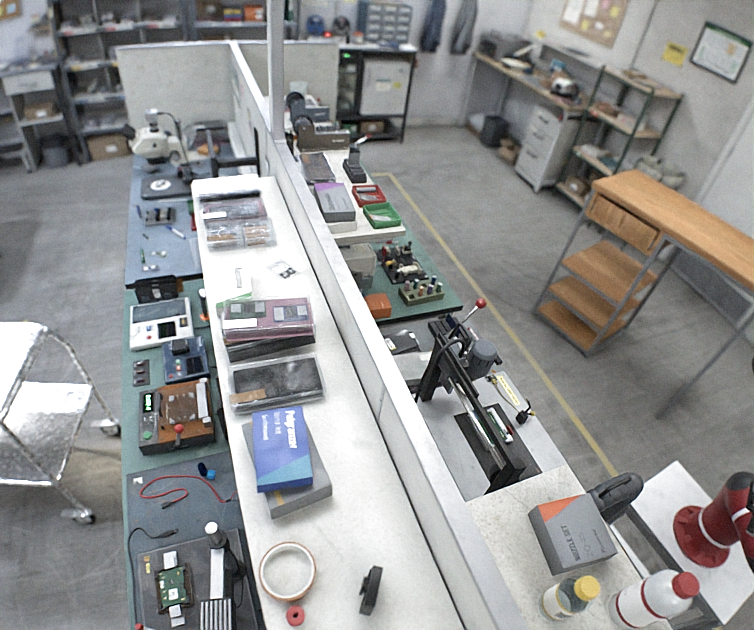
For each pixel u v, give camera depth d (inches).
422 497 27.90
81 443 75.80
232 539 40.79
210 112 97.57
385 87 163.65
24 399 64.22
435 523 26.57
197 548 39.72
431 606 25.51
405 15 152.72
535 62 177.71
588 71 156.94
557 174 166.00
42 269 105.68
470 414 41.68
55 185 133.43
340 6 152.55
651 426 94.82
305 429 29.44
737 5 99.76
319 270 44.06
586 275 99.75
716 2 105.58
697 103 121.63
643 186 91.93
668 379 105.78
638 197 87.33
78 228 118.96
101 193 132.56
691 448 91.70
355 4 153.77
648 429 94.14
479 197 158.49
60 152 138.03
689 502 53.73
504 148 183.02
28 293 99.35
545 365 103.98
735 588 45.85
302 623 24.03
